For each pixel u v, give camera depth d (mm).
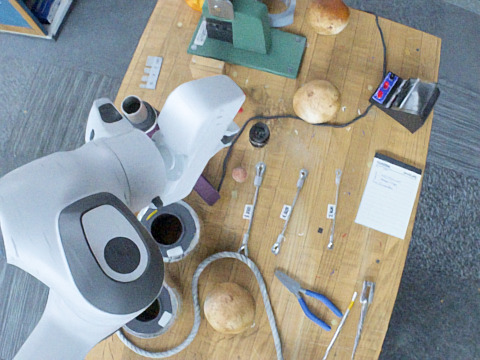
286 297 861
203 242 878
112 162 372
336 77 942
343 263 874
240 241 879
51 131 1823
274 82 937
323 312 856
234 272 868
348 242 881
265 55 933
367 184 892
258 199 894
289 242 880
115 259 320
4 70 1876
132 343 840
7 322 1674
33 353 347
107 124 407
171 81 935
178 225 883
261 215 888
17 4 1472
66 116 1835
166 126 430
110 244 323
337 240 881
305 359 840
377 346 844
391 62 951
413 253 1751
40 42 1902
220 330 772
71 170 344
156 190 412
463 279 1733
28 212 309
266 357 840
